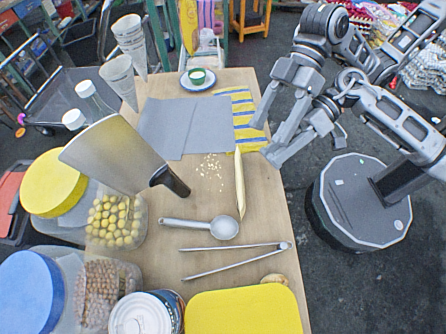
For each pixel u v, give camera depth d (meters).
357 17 1.577
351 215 0.885
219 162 0.484
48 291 0.159
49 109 1.266
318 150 1.388
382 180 0.892
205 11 1.304
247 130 0.530
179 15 0.606
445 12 0.329
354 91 0.342
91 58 2.020
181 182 0.376
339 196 0.935
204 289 0.347
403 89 1.770
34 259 0.174
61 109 1.256
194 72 0.631
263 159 0.487
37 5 1.681
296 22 2.470
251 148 0.499
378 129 0.373
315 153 1.375
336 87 0.358
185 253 0.380
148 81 0.654
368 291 0.927
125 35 0.460
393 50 0.432
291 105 1.620
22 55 1.948
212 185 0.454
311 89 0.312
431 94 1.756
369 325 0.841
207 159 0.489
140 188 0.316
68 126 0.291
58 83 1.426
